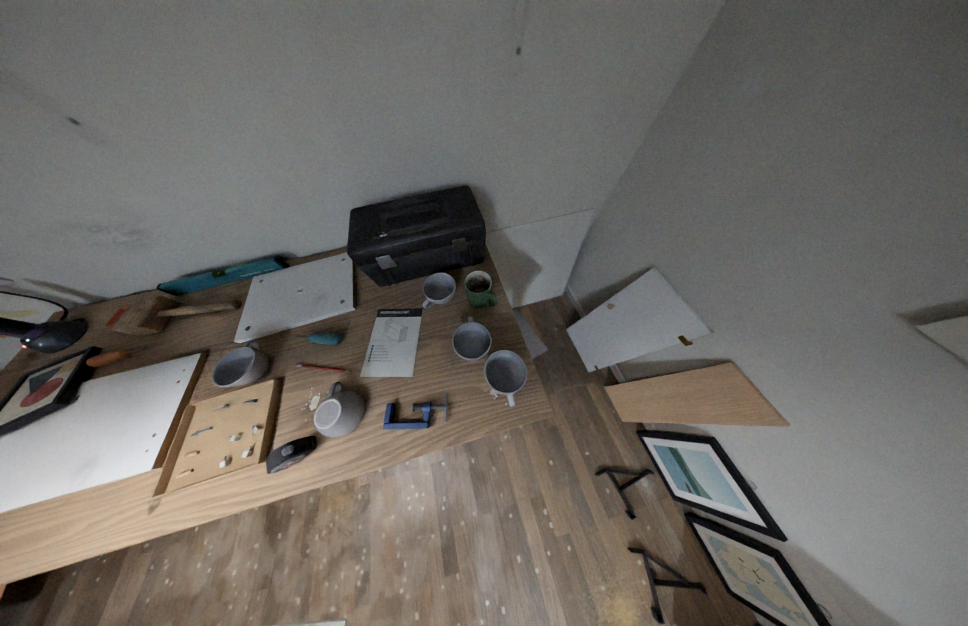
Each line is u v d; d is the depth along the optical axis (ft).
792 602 2.056
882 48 1.114
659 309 2.631
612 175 2.745
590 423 3.558
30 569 1.287
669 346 2.582
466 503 3.137
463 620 2.592
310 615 2.682
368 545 2.972
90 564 3.040
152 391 1.747
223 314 2.172
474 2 1.304
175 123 1.419
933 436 1.236
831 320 1.480
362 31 1.291
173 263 2.261
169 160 1.566
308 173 1.863
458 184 2.310
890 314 1.271
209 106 1.393
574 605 2.601
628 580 2.676
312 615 2.682
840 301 1.426
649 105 2.102
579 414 3.634
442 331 1.932
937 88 1.021
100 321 2.219
